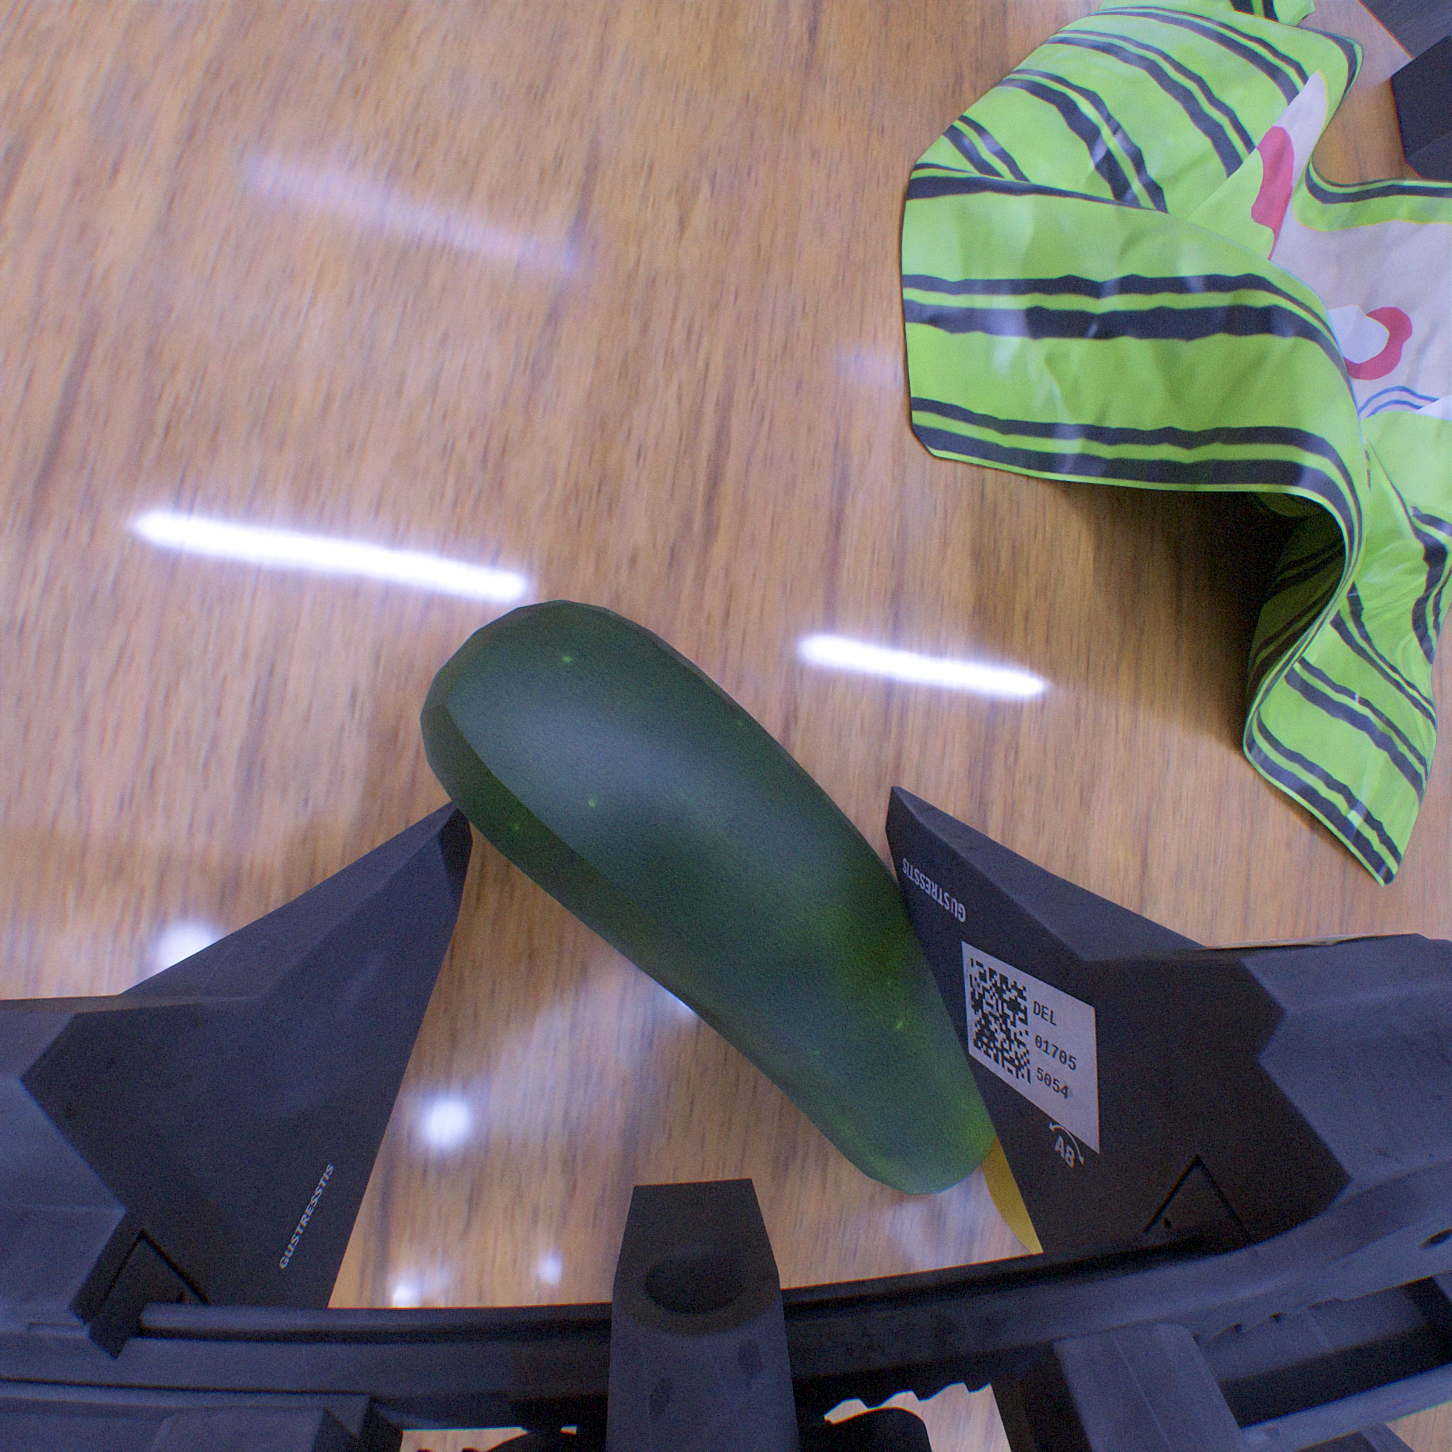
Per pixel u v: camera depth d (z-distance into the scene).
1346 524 0.129
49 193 0.108
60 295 0.109
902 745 0.167
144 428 0.114
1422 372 0.211
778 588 0.158
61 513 0.108
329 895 0.086
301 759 0.121
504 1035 0.131
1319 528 0.197
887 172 0.178
